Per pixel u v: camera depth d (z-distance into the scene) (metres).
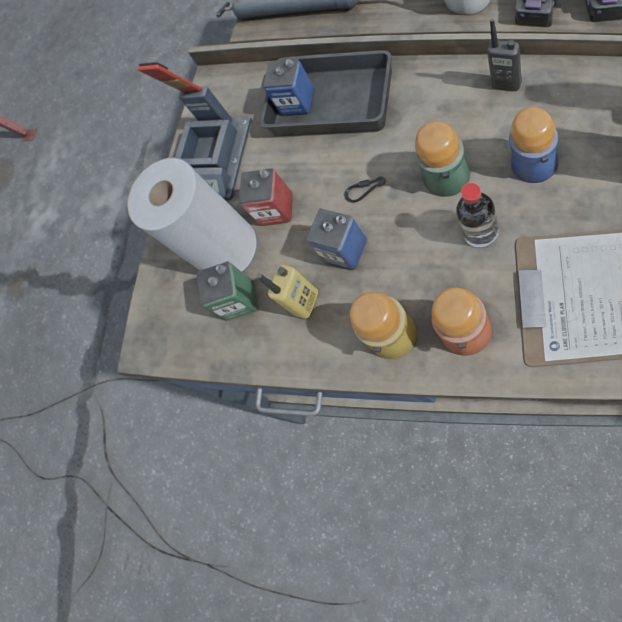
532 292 1.040
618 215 1.104
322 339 1.017
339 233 0.982
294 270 0.943
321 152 1.151
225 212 0.965
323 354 1.007
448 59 1.232
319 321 1.028
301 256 1.072
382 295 0.904
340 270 1.063
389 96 1.198
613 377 0.998
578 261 1.067
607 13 1.323
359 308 0.890
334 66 1.203
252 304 1.011
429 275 1.061
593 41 1.194
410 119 1.178
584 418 1.546
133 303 1.035
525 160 1.057
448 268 1.066
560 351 1.010
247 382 0.987
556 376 0.999
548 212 1.106
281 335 1.018
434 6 1.365
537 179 1.117
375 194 1.118
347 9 1.365
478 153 1.150
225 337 1.015
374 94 1.196
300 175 1.133
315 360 1.003
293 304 0.959
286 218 1.078
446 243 1.083
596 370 1.002
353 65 1.204
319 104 1.188
